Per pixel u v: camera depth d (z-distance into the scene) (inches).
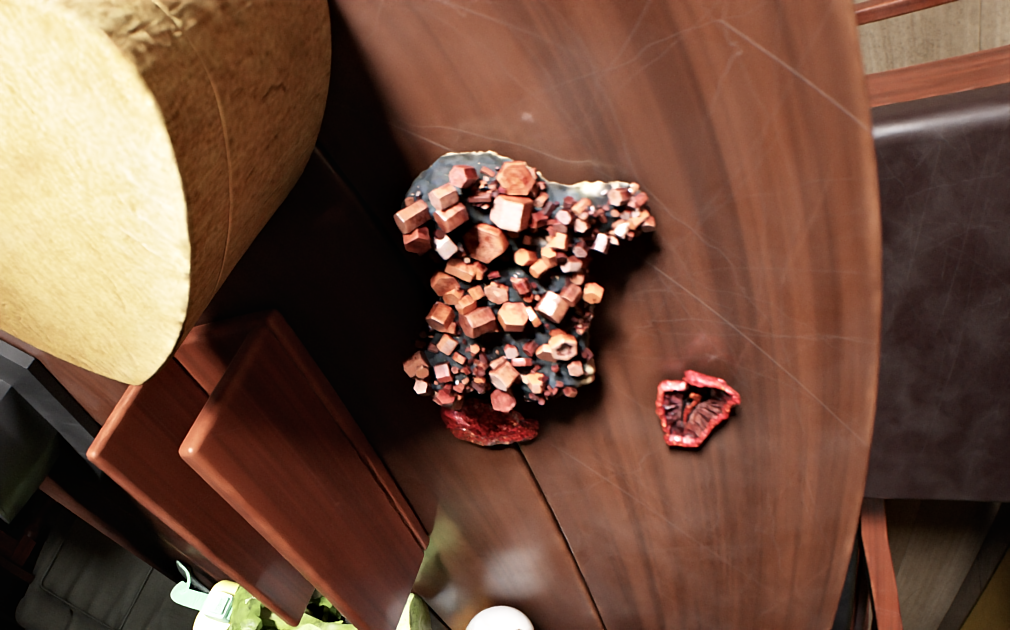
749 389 5.14
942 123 4.98
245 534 11.72
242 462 7.92
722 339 4.84
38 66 2.57
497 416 7.76
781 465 5.71
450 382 6.34
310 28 3.58
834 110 2.20
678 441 6.31
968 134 4.64
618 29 2.77
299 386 8.56
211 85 2.99
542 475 8.75
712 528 7.54
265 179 4.36
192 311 4.61
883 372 11.34
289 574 12.95
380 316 7.32
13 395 14.10
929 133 5.36
